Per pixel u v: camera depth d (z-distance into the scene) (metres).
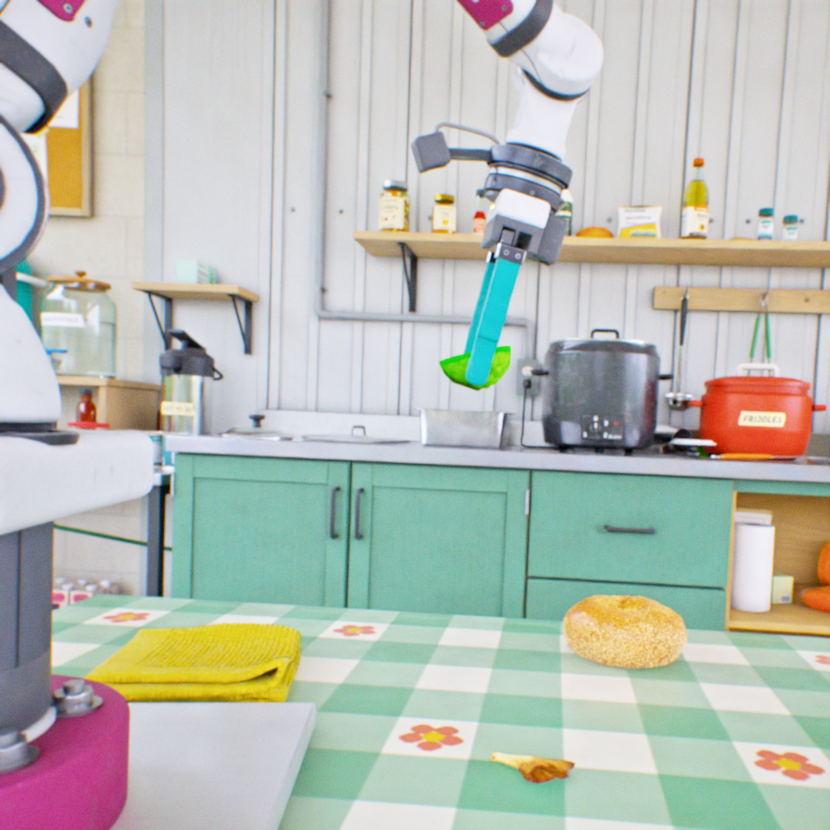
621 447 2.043
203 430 2.328
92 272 2.576
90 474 0.381
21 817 0.314
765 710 0.606
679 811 0.440
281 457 1.957
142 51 2.526
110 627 0.757
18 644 0.345
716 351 2.436
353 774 0.467
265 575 1.955
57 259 2.582
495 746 0.515
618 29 2.414
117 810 0.370
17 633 0.344
